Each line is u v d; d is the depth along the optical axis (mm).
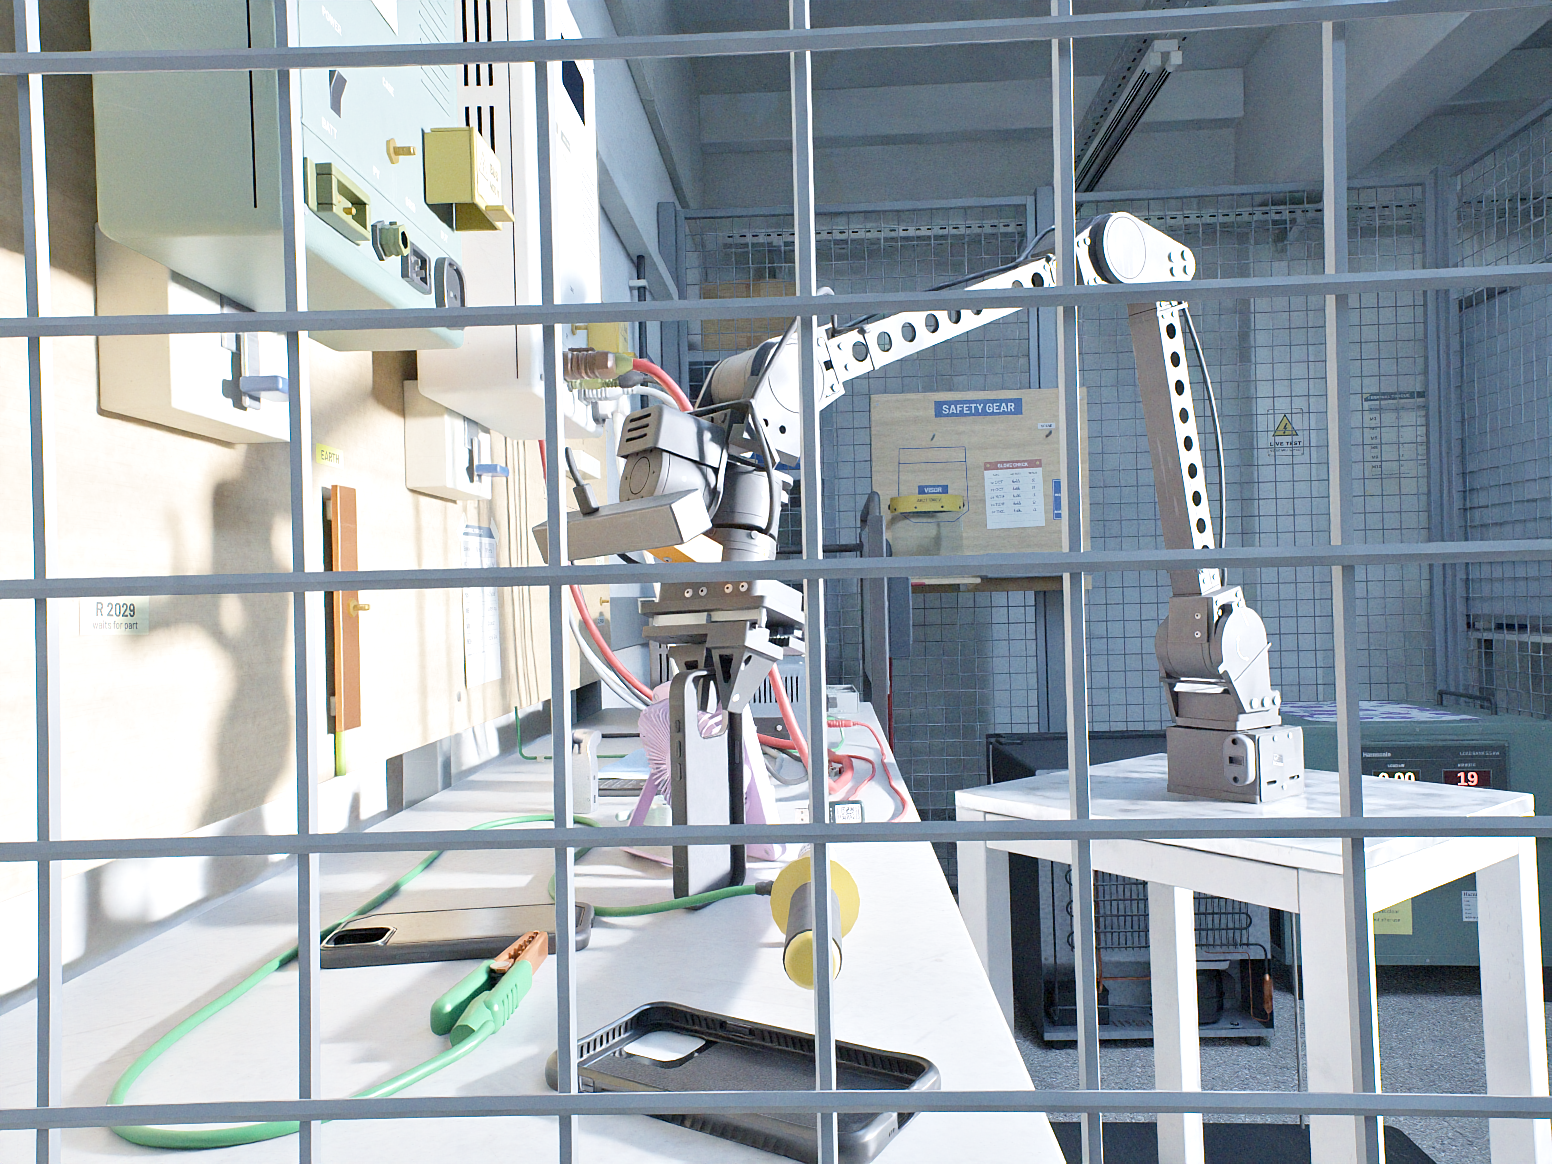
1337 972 866
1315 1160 883
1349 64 3726
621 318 212
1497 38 3214
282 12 219
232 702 765
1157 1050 1374
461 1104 212
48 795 219
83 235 628
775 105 4690
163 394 634
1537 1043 1081
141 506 671
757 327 3551
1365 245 4709
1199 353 1073
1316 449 4567
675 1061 482
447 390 1004
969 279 967
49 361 222
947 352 4773
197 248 591
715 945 643
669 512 646
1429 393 3285
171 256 604
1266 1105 206
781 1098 210
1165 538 1103
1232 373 4726
